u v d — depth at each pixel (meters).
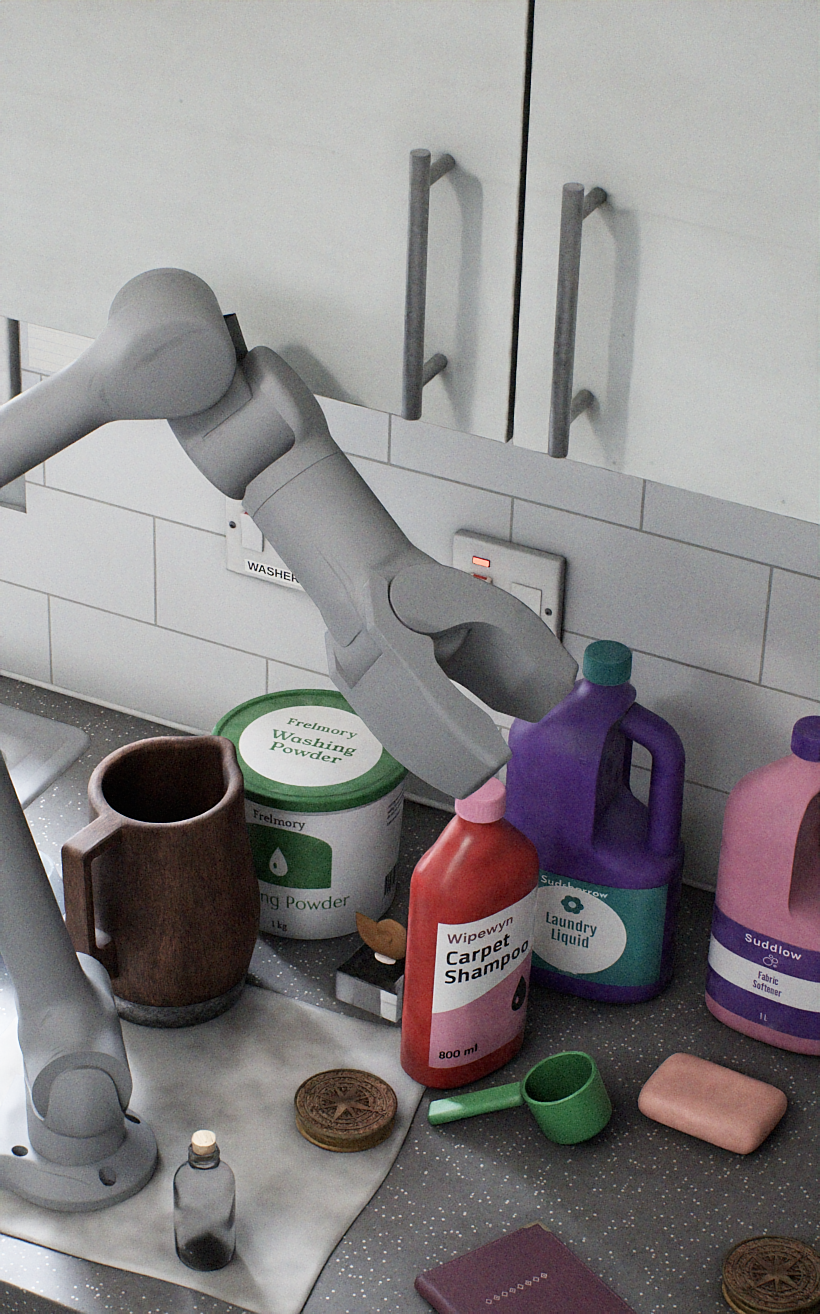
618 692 2.127
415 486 2.297
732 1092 2.116
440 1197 2.059
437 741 1.750
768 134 1.668
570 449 1.826
